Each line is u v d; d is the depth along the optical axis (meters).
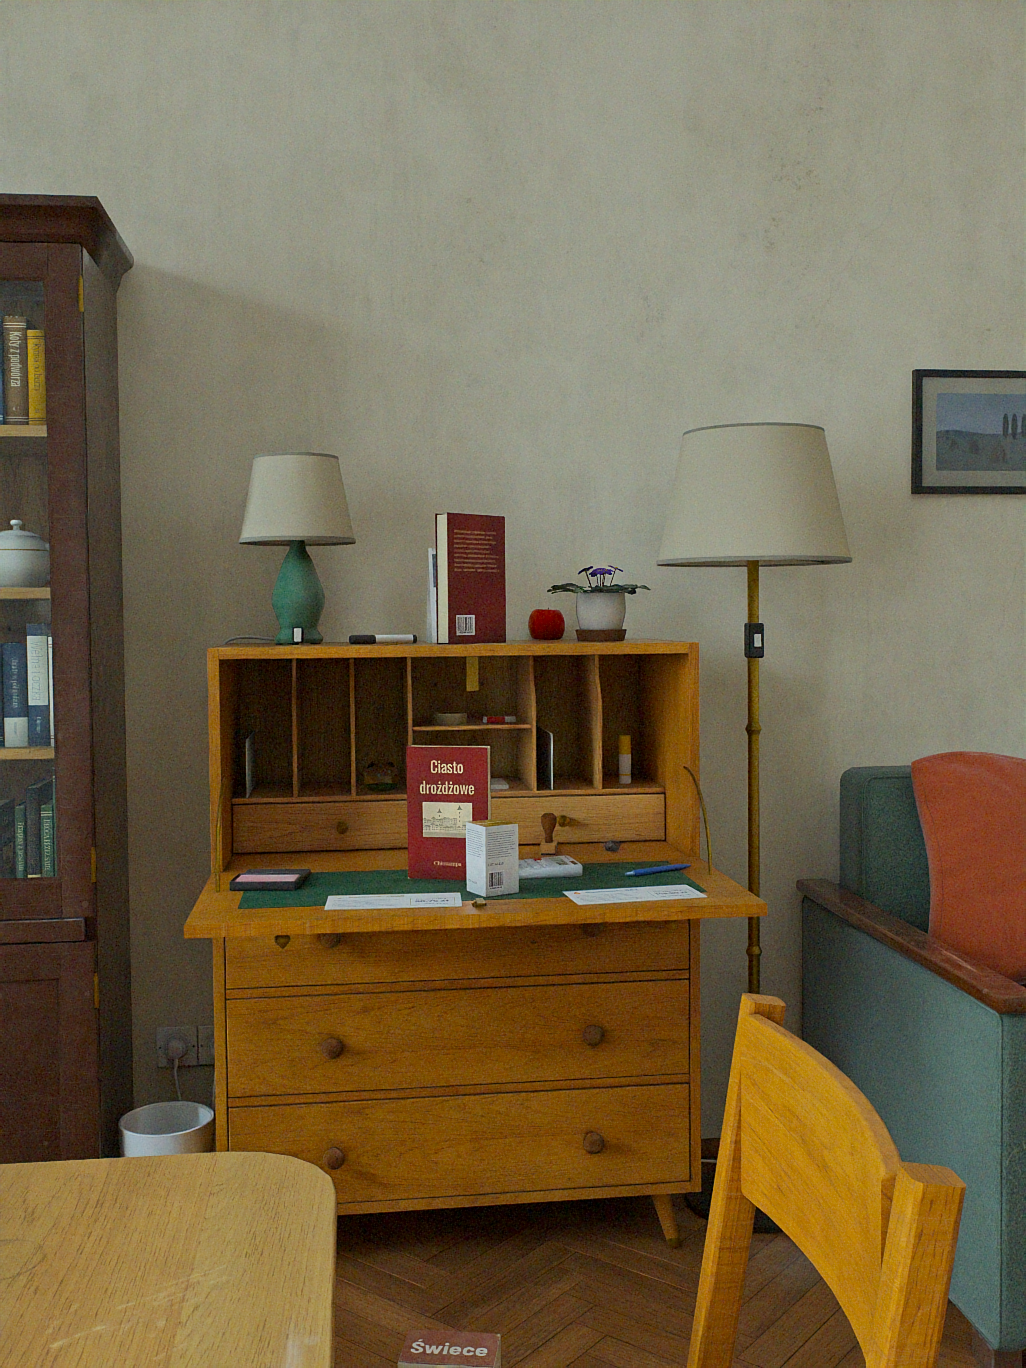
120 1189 1.023
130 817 2.718
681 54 2.799
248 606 2.731
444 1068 2.371
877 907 2.583
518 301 2.776
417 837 2.231
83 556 2.317
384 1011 2.354
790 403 2.858
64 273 2.294
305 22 2.700
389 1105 2.361
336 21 2.708
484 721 2.605
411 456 2.761
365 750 2.746
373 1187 2.363
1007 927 2.535
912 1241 0.727
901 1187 0.740
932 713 2.925
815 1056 0.956
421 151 2.739
